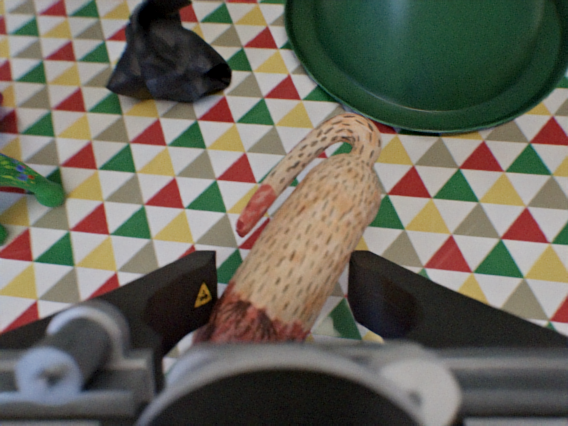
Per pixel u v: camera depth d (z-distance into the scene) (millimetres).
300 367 51
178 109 294
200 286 137
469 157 264
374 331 136
